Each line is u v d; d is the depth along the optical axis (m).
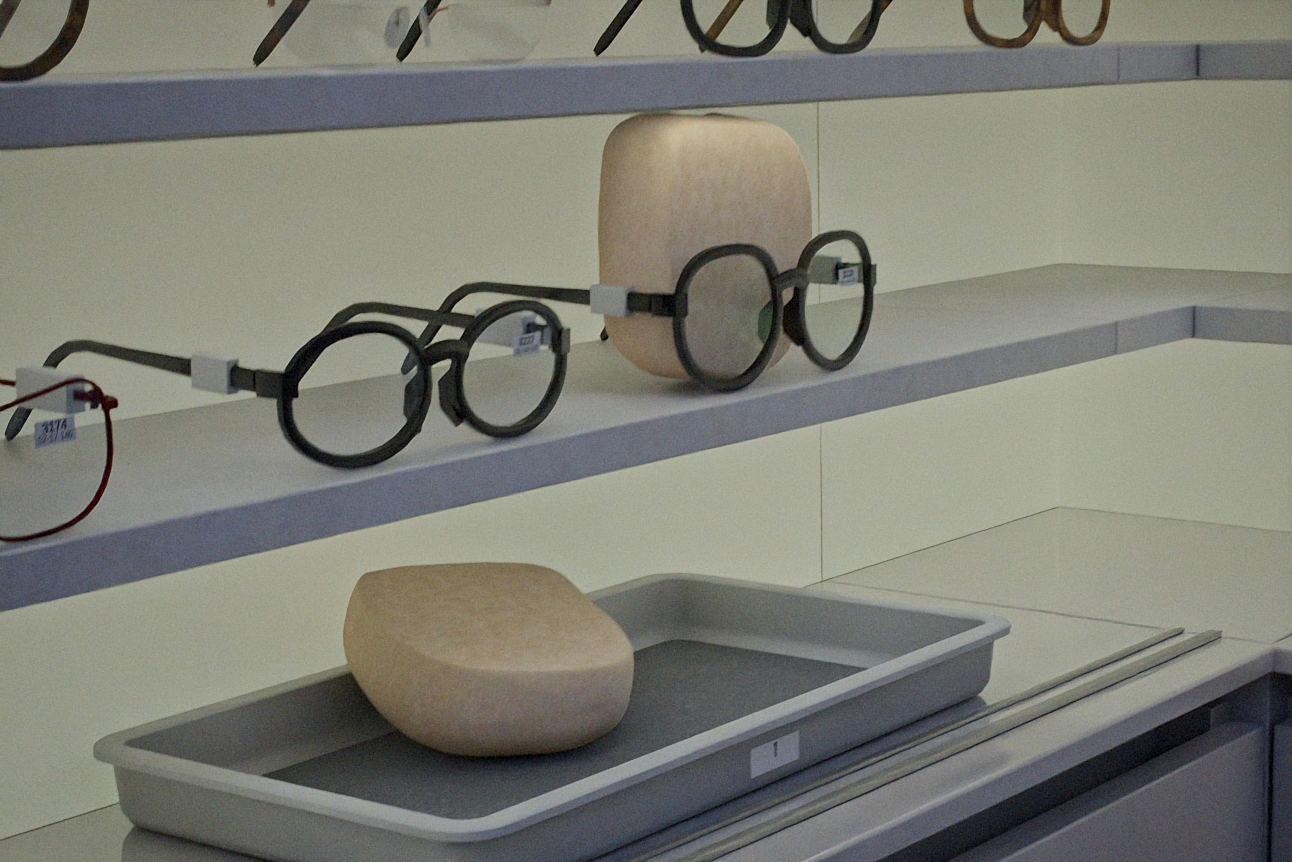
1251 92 1.331
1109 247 1.395
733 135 0.941
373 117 0.759
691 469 1.163
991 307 1.196
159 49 0.899
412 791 0.904
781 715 0.899
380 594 0.953
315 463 0.795
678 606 1.129
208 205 0.922
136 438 0.853
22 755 0.876
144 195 0.899
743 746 0.892
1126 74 1.124
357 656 0.941
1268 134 1.329
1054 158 1.400
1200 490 1.380
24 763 0.877
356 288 0.985
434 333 0.983
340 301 0.979
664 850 0.844
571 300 0.933
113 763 0.865
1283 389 1.342
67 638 0.888
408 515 0.785
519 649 0.927
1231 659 1.084
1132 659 1.087
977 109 1.333
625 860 0.830
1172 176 1.366
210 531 0.722
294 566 0.971
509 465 0.820
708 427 0.903
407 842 0.794
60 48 0.682
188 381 0.922
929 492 1.326
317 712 0.958
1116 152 1.384
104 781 0.906
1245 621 1.152
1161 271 1.352
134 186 0.895
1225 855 1.092
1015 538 1.348
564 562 1.097
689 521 1.165
